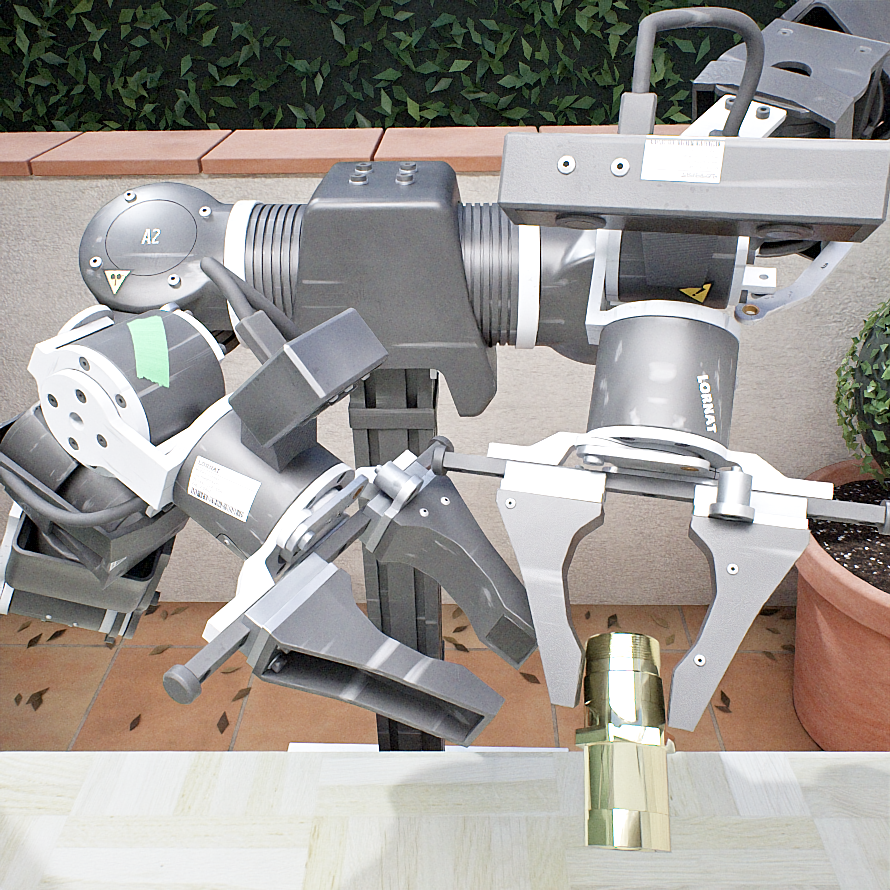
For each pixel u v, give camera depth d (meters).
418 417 0.619
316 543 0.353
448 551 0.356
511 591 0.345
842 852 0.612
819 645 1.534
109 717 1.757
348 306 0.552
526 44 2.067
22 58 2.269
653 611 2.002
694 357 0.322
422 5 2.104
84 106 2.319
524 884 0.596
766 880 0.595
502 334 0.574
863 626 1.407
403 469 0.382
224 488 0.323
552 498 0.335
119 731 1.725
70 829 0.639
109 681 1.842
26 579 0.450
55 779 0.677
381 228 0.525
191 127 2.298
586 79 2.168
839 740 1.589
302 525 0.311
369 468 0.374
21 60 2.274
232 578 2.017
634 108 0.293
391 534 0.352
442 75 2.146
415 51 2.126
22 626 1.993
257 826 0.638
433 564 0.363
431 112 2.137
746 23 0.298
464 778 0.672
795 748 1.661
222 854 0.619
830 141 0.267
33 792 0.667
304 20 2.159
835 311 1.632
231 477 0.322
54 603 0.495
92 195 1.555
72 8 2.162
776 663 1.854
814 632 1.540
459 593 0.360
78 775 0.680
